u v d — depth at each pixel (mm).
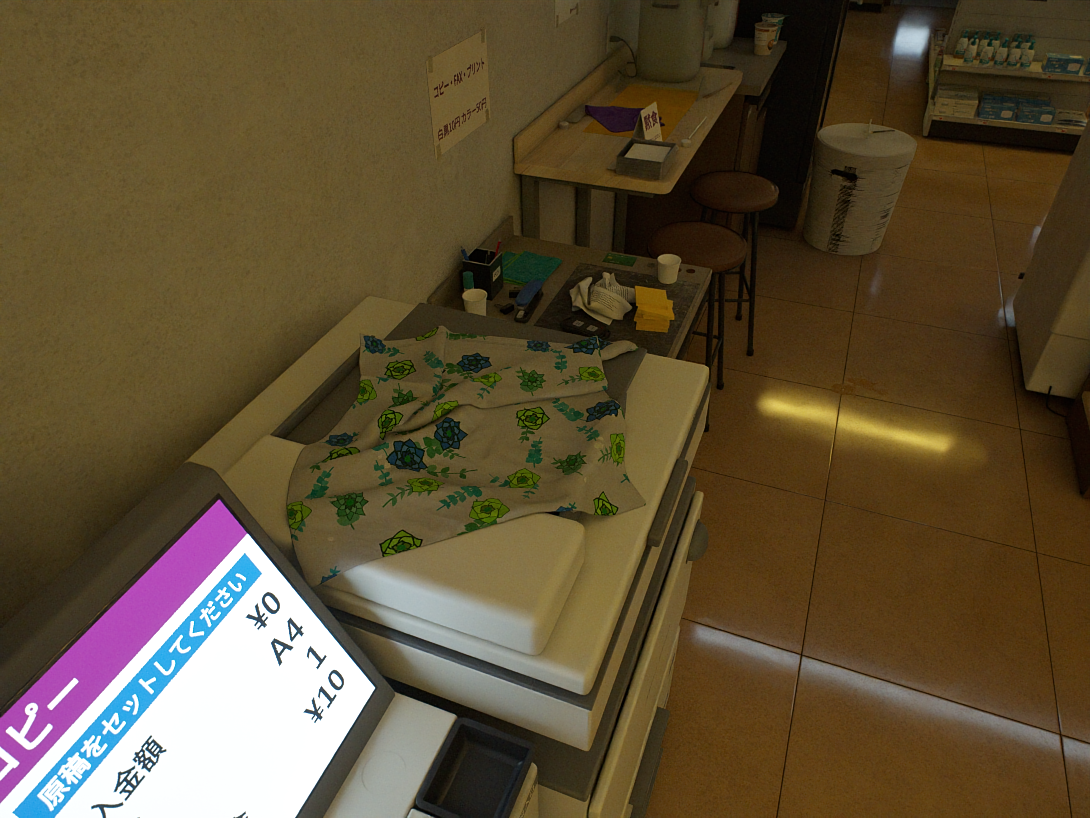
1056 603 2124
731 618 2098
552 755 1005
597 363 1158
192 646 711
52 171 908
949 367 2988
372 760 845
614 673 939
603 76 2692
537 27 2118
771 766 1781
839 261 3662
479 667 865
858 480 2509
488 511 894
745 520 2378
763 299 3399
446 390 1125
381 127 1523
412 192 1690
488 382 1104
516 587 815
